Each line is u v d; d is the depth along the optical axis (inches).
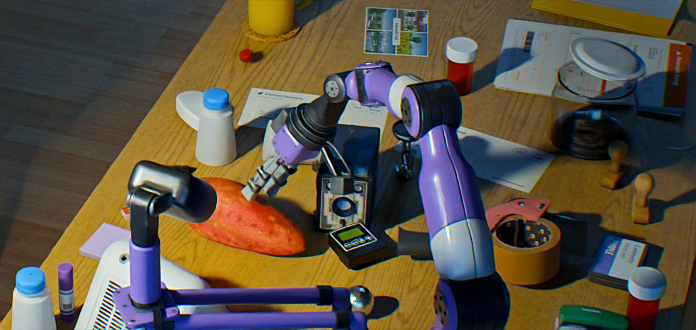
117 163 107.85
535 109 111.59
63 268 94.12
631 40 117.57
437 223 83.16
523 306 95.61
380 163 107.16
